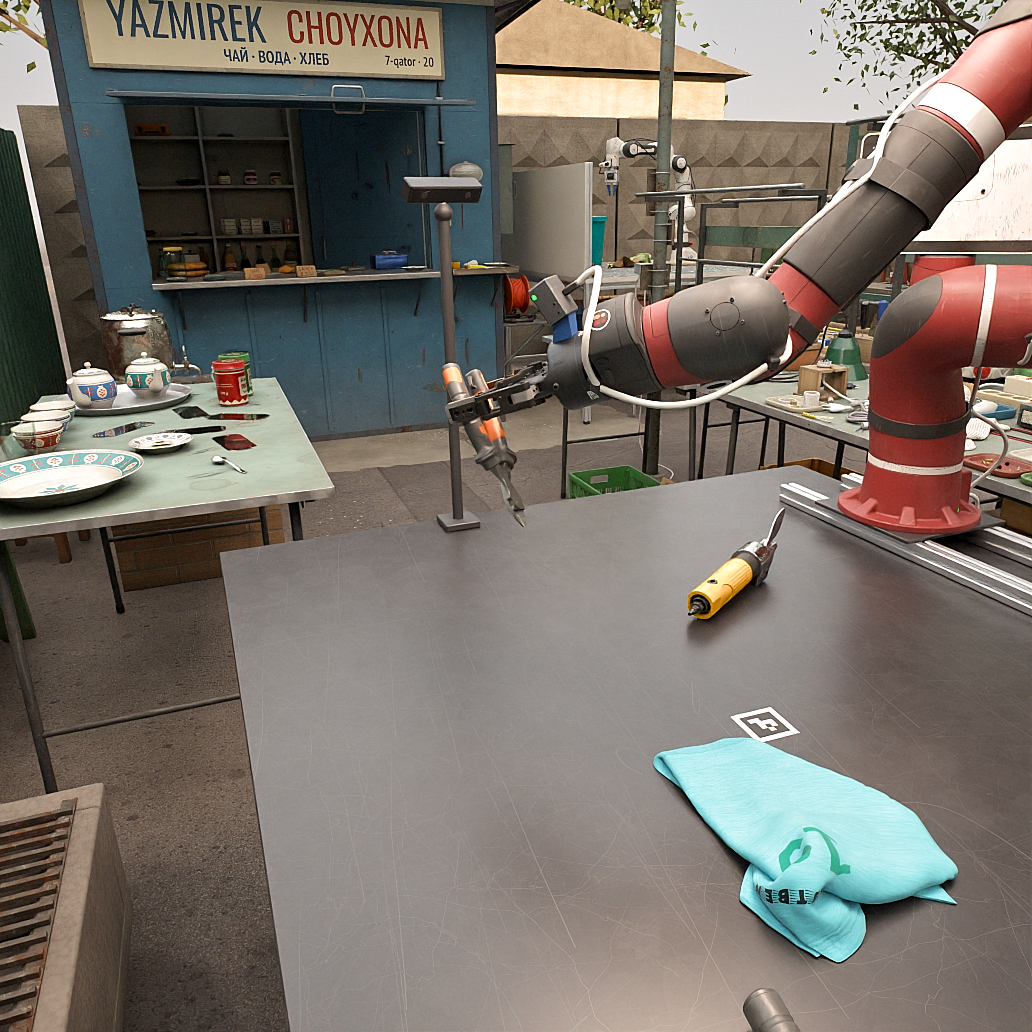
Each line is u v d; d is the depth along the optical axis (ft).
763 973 1.874
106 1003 4.131
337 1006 1.815
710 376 2.548
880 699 2.906
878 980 1.851
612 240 24.191
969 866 2.165
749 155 24.871
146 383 7.992
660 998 1.819
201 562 9.855
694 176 24.459
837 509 4.396
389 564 4.115
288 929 2.015
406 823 2.358
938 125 2.590
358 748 2.695
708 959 1.911
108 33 12.725
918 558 3.983
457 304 16.075
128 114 17.982
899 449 4.083
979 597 3.646
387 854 2.245
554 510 4.817
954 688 2.964
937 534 4.035
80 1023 3.609
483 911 2.055
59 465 5.655
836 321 17.325
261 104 13.826
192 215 19.029
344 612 3.625
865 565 3.995
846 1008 1.788
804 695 2.939
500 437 2.935
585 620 3.511
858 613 3.524
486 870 2.184
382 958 1.931
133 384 7.996
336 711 2.900
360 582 3.919
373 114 19.292
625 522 4.609
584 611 3.590
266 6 13.345
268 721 2.850
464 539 4.413
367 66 14.138
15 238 16.438
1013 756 2.593
